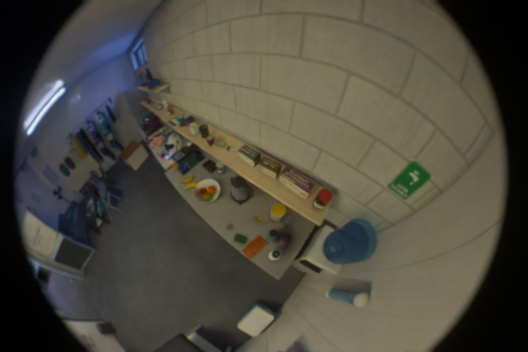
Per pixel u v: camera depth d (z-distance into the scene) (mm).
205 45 590
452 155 175
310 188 687
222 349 768
